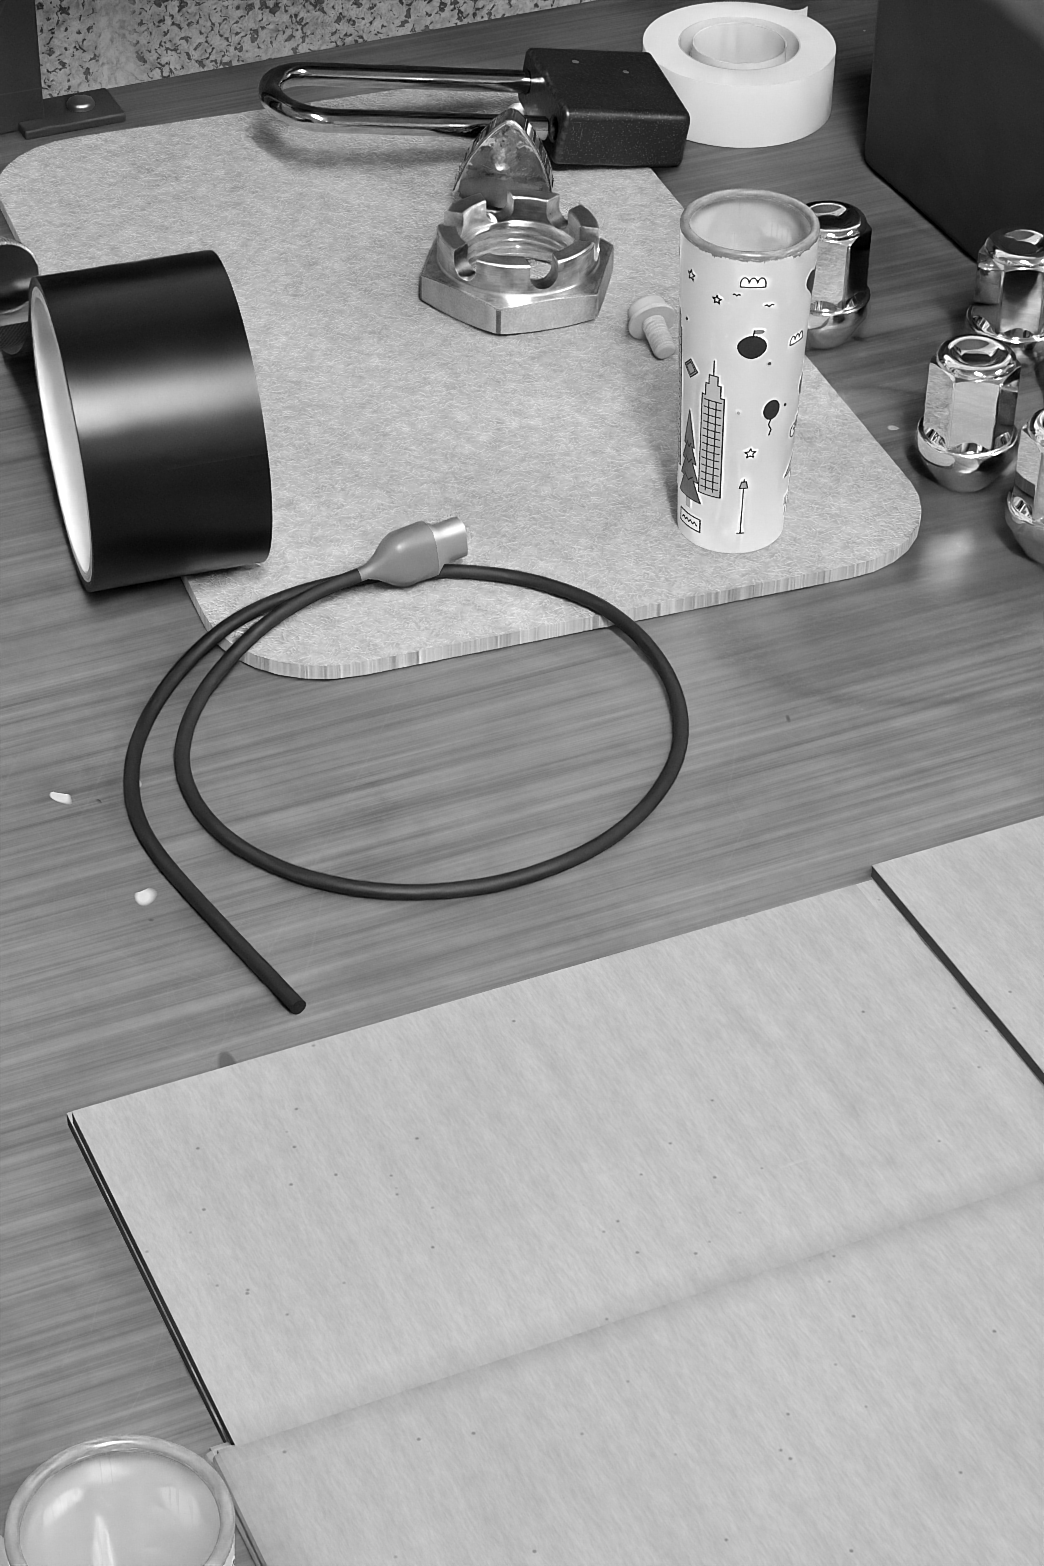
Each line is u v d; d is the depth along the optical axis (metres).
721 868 0.665
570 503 0.763
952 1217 0.579
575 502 0.763
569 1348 0.553
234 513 0.702
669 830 0.674
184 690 0.710
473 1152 0.589
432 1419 0.540
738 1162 0.588
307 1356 0.550
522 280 0.816
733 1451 0.535
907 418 0.803
